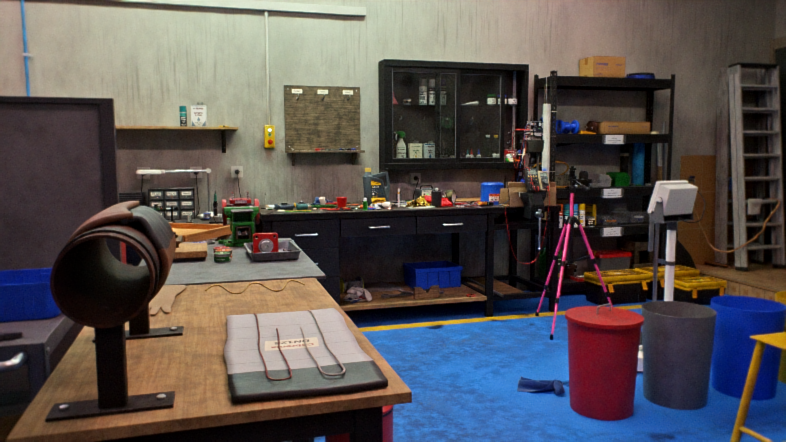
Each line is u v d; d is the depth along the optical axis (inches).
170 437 39.66
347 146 200.08
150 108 183.53
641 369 140.70
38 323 65.04
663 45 229.48
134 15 179.93
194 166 188.51
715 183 241.67
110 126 81.00
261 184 194.50
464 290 195.75
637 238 232.02
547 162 206.69
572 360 119.71
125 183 183.68
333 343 50.77
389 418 87.64
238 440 40.88
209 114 188.21
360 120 201.13
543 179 185.17
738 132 228.26
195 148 188.07
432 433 111.44
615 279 201.40
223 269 85.26
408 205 184.48
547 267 211.65
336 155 200.10
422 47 204.41
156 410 39.16
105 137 80.97
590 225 214.99
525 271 223.08
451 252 214.46
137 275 51.96
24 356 52.07
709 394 129.02
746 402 99.85
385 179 189.31
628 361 115.38
